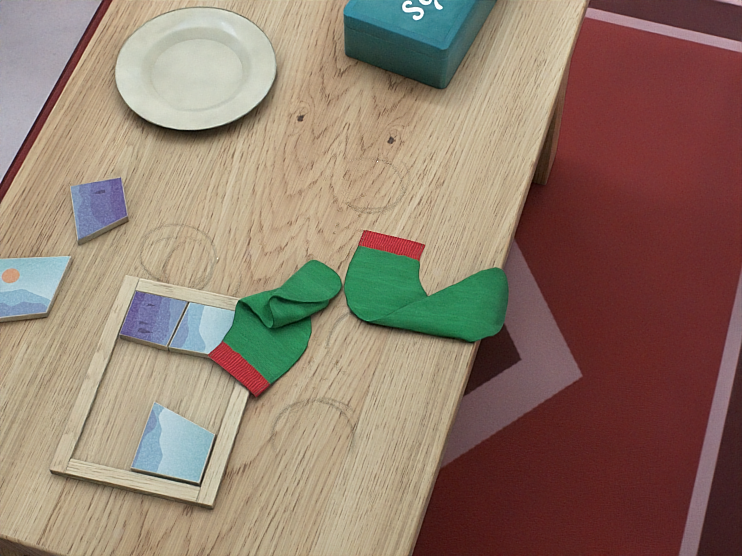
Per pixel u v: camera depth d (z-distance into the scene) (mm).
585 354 1890
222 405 1376
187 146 1543
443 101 1573
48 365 1404
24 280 1445
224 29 1612
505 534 1759
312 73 1595
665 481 1794
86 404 1371
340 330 1423
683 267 1959
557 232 1991
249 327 1408
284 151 1539
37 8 2220
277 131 1553
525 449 1819
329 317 1431
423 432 1364
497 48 1612
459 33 1548
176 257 1469
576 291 1940
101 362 1395
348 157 1534
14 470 1346
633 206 2013
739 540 1753
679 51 2160
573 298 1935
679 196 2021
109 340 1408
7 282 1444
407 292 1442
